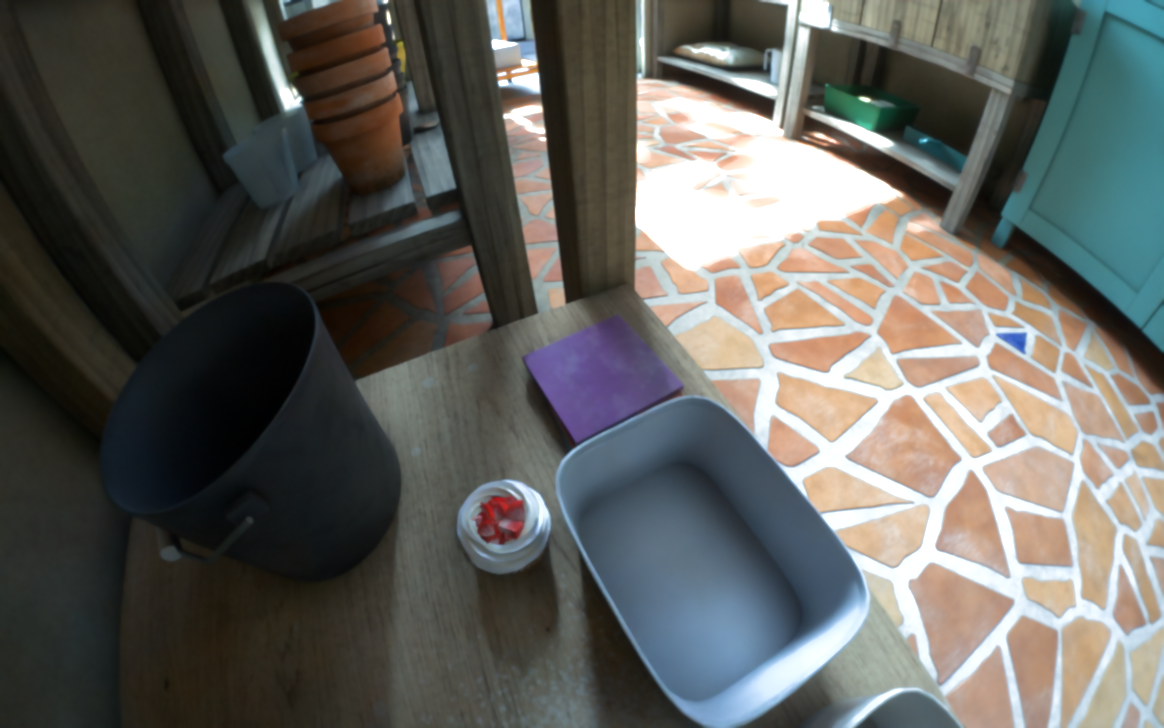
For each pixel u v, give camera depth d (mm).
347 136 484
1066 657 246
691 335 676
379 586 272
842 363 615
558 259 839
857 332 657
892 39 777
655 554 283
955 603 346
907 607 360
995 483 436
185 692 189
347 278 508
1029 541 366
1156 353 524
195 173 644
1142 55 281
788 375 608
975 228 895
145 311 372
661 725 203
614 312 459
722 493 310
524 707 215
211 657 215
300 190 634
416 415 381
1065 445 444
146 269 386
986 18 530
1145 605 229
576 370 380
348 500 249
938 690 181
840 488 476
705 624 245
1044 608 301
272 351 307
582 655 239
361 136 499
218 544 181
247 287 265
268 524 193
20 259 174
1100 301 670
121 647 198
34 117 180
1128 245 471
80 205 265
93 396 261
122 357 307
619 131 357
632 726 204
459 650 242
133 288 354
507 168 493
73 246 271
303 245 500
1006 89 574
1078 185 552
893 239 853
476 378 408
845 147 1251
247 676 211
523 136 1370
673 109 1512
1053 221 645
